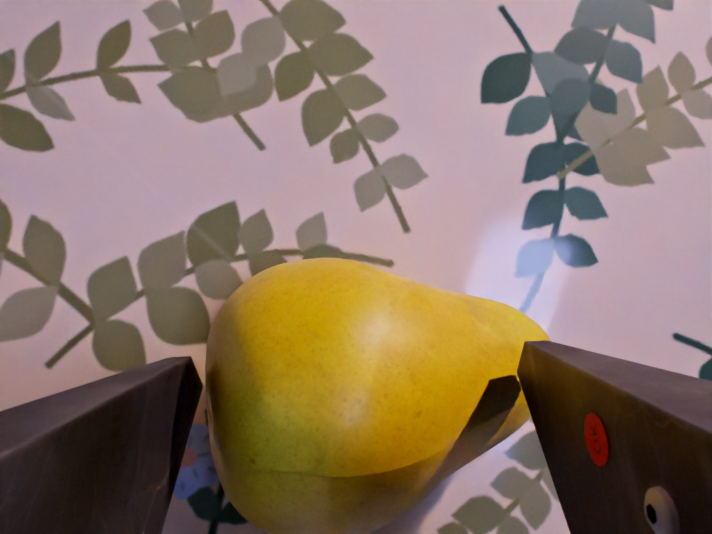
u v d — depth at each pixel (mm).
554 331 161
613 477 72
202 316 156
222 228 158
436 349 104
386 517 104
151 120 159
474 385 109
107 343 154
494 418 115
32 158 156
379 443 92
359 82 163
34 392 152
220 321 109
